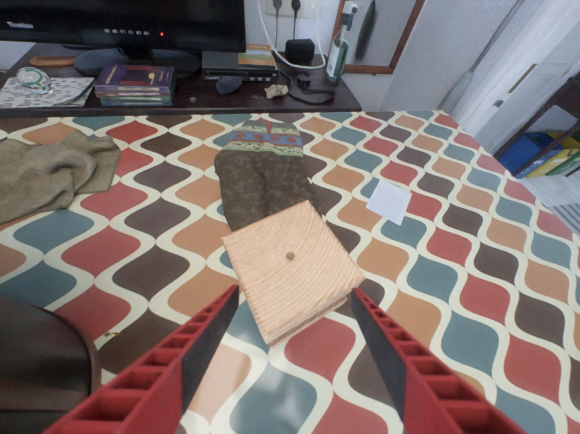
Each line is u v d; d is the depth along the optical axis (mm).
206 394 275
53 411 200
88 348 272
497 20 784
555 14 646
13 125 493
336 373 304
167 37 743
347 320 345
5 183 406
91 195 416
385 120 702
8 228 362
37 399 175
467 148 668
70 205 399
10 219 364
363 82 1288
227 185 456
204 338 102
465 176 589
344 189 507
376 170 558
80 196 412
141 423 62
